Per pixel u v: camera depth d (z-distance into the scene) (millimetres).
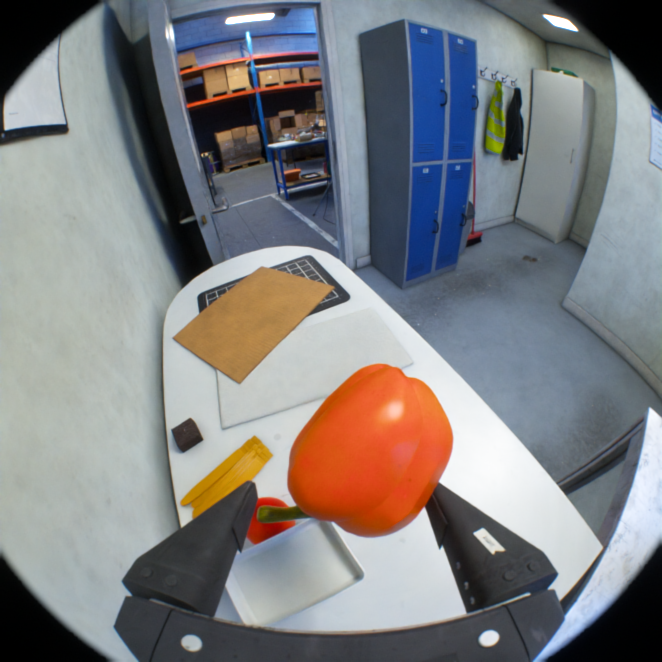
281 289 581
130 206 569
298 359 437
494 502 248
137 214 620
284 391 395
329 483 96
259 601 172
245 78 5372
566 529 195
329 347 449
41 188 195
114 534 163
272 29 5267
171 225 1126
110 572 125
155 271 669
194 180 672
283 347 459
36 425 135
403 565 218
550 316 1672
